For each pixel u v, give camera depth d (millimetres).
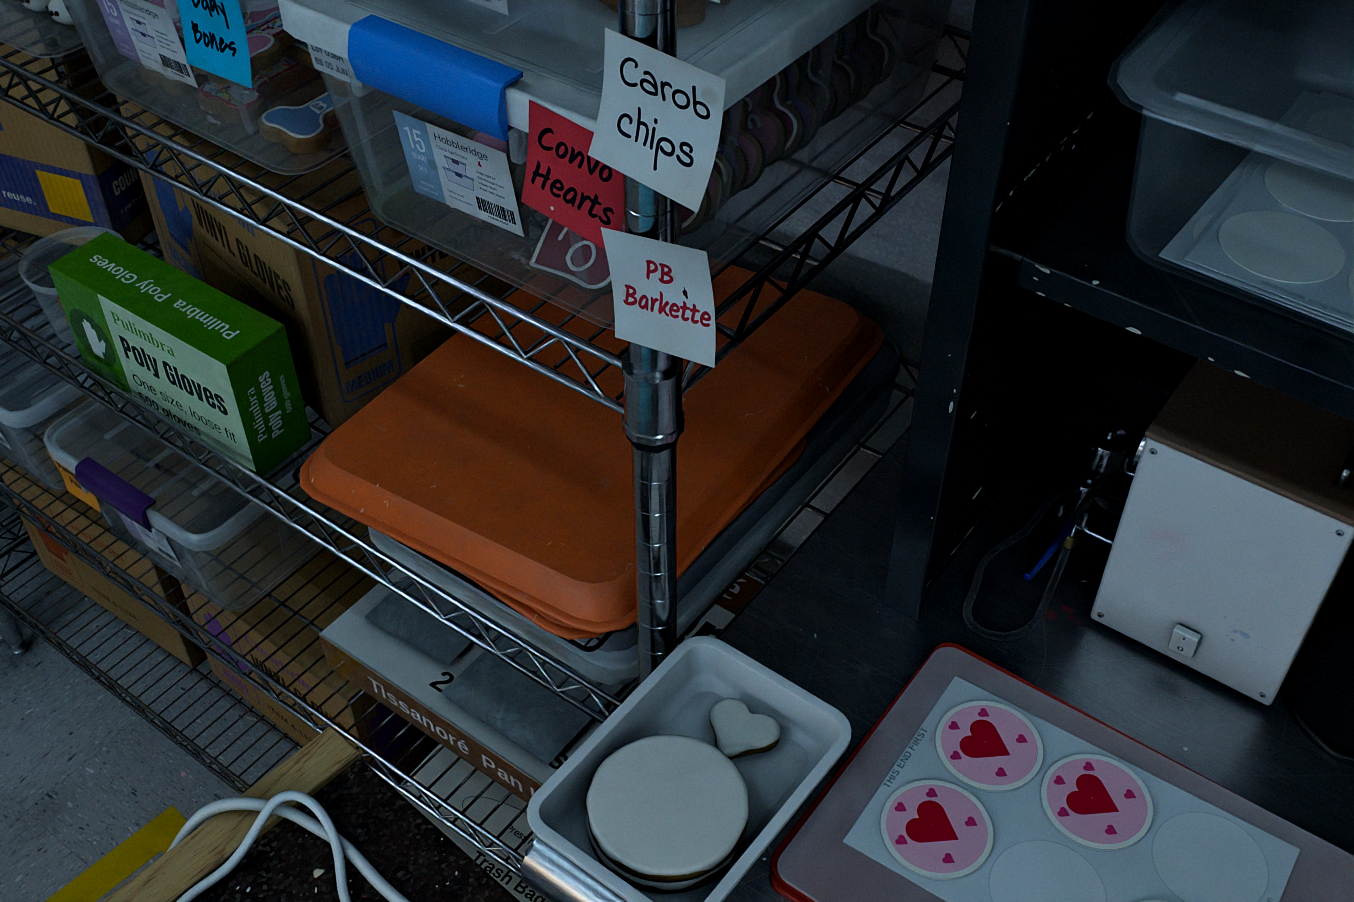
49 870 1785
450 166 786
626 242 675
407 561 1085
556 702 1322
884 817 794
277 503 1130
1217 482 787
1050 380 969
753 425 1031
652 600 851
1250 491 777
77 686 1997
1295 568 787
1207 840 784
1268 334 682
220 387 1101
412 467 1015
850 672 888
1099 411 1066
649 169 624
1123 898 759
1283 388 677
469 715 1329
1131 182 779
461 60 713
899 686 880
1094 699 872
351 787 869
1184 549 830
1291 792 822
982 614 922
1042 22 663
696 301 667
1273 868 771
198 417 1160
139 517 1387
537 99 693
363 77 757
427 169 803
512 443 1030
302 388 1214
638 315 697
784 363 1084
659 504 794
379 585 1447
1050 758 825
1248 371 684
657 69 599
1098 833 786
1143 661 893
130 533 1505
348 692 1542
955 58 1062
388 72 737
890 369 1168
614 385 1074
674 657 863
